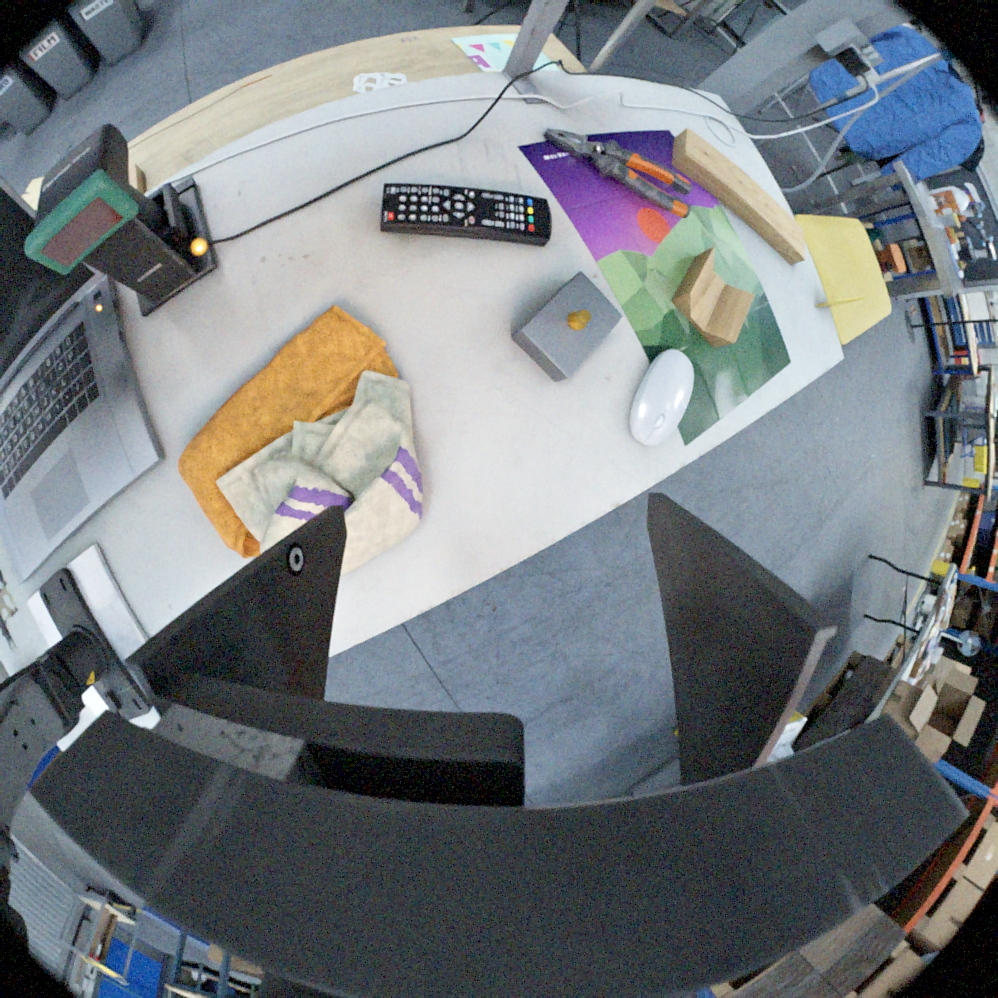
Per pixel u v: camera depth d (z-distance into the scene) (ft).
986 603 5.907
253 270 0.868
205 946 3.412
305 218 0.875
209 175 0.750
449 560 1.130
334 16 2.113
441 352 1.037
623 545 4.122
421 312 1.006
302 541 0.284
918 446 6.619
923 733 2.519
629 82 0.996
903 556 7.034
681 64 3.336
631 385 1.186
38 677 0.455
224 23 1.581
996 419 3.940
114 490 0.811
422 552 1.108
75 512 0.772
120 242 0.462
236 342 0.894
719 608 0.210
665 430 1.173
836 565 5.562
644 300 1.153
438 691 3.873
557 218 1.046
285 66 1.045
